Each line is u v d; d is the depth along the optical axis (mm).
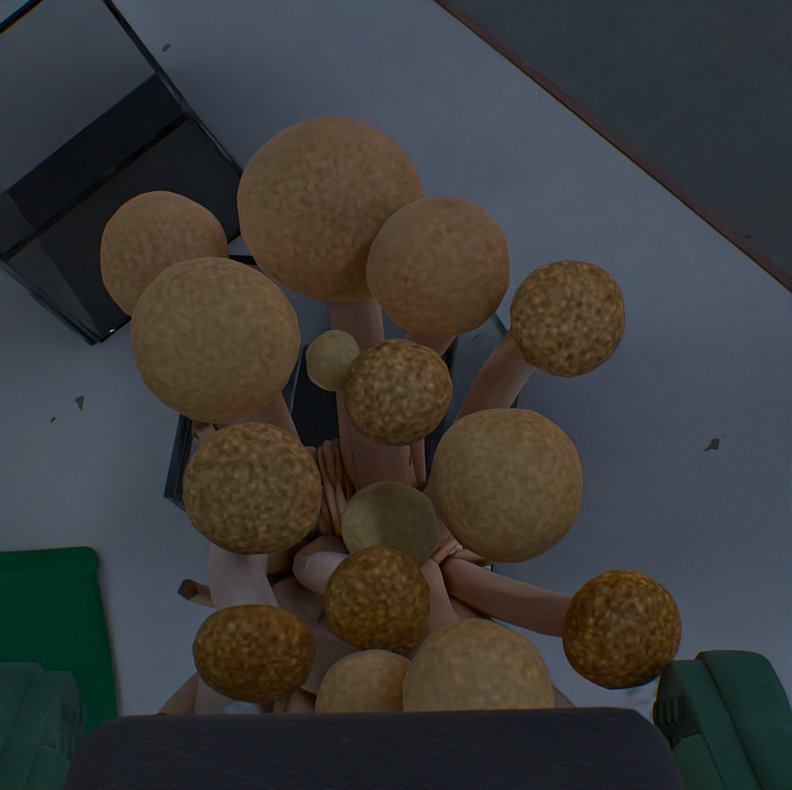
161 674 604
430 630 201
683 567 568
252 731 96
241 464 178
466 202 200
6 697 178
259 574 195
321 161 203
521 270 614
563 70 1500
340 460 240
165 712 215
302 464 180
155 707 601
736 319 588
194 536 616
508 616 221
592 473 586
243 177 208
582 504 583
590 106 1483
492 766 92
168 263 210
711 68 1465
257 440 179
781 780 158
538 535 180
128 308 213
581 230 613
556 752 94
